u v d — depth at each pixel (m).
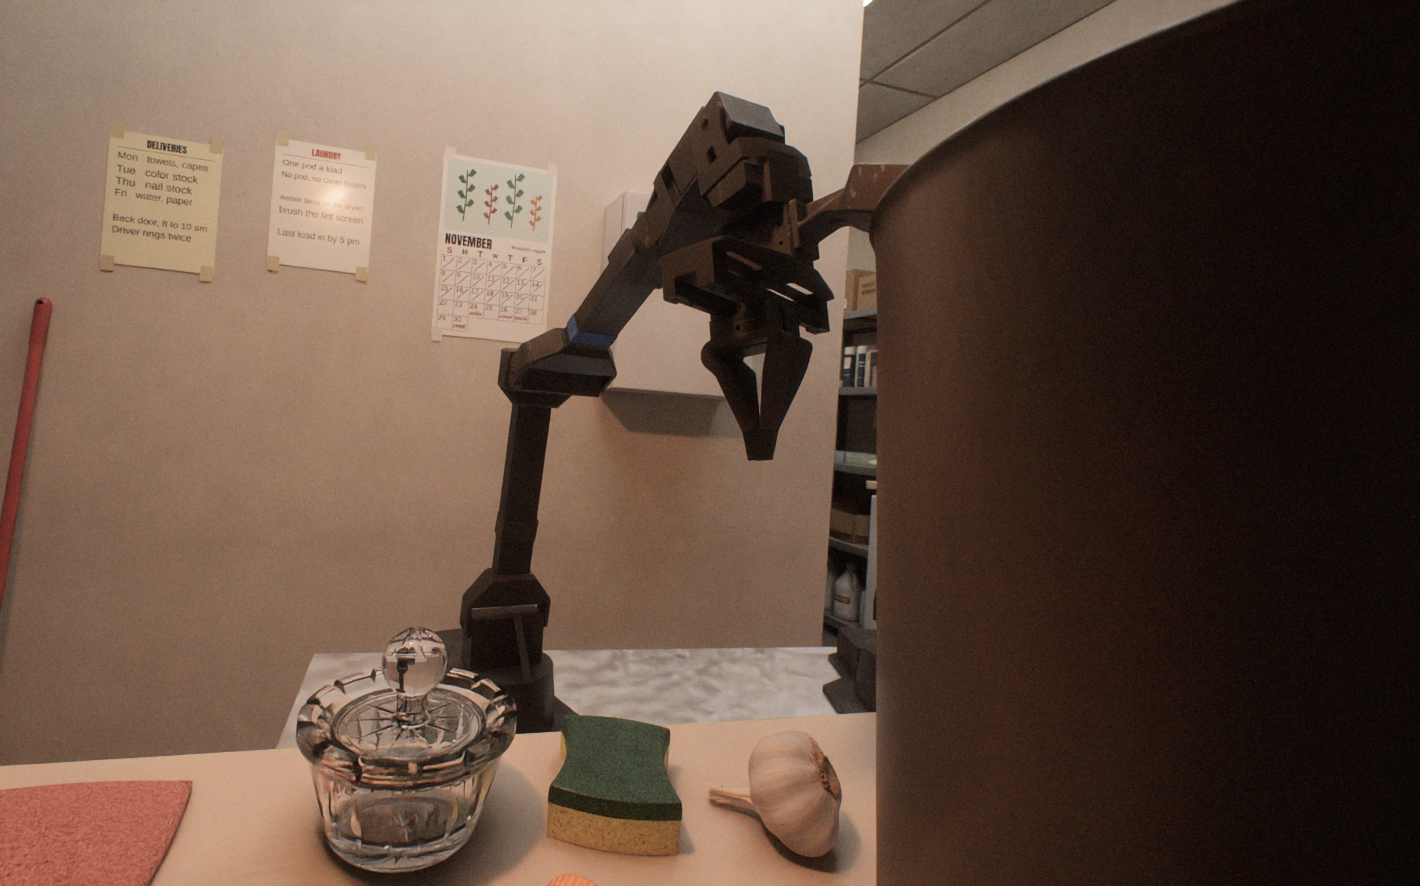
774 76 1.697
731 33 1.663
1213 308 0.105
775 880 0.310
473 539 1.500
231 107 1.359
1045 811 0.135
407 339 1.457
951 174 0.152
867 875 0.318
